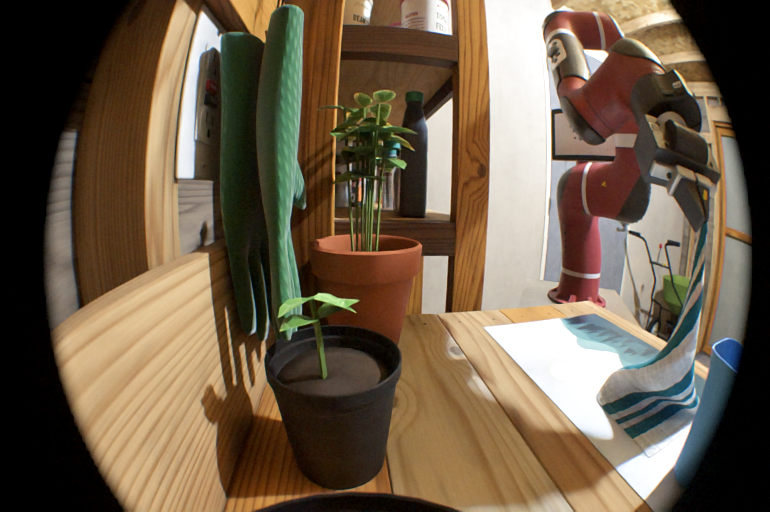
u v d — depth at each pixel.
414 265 0.322
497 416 0.247
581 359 0.329
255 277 0.227
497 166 1.583
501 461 0.194
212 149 0.191
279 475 0.173
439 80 0.678
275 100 0.168
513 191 1.622
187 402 0.123
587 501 0.136
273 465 0.181
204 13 0.130
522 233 1.674
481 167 0.519
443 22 0.533
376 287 0.303
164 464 0.086
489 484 0.173
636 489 0.123
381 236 0.406
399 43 0.459
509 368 0.327
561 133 0.836
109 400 0.060
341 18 0.343
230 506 0.134
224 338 0.187
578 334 0.399
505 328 0.434
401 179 0.584
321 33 0.342
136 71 0.100
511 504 0.153
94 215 0.109
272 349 0.189
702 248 0.162
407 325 0.448
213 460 0.138
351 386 0.173
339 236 0.394
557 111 0.835
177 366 0.119
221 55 0.153
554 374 0.304
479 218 0.534
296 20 0.159
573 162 1.645
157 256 0.131
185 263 0.139
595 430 0.204
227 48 0.150
